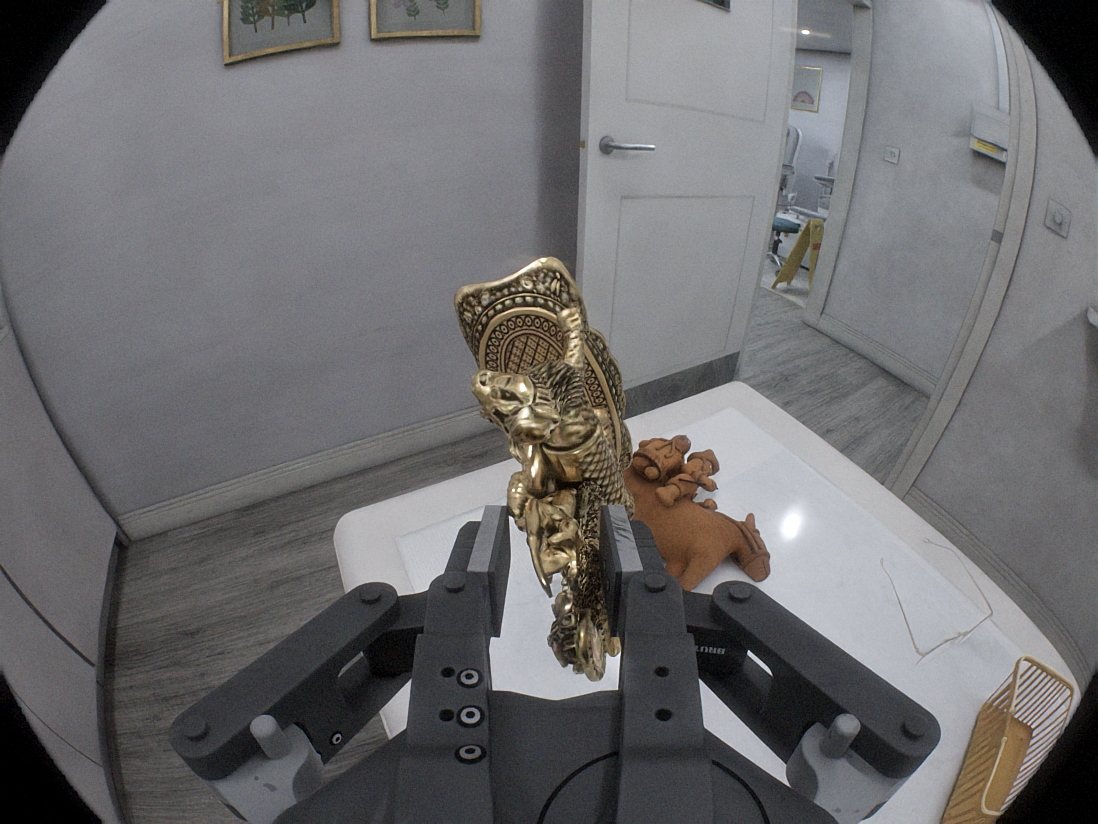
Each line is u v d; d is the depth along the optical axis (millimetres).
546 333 196
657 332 1598
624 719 56
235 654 938
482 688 62
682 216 1364
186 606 1024
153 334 957
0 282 551
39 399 786
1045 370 778
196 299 985
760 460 548
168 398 1066
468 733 54
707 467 489
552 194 1350
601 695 68
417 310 1356
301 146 928
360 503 1420
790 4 1048
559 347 200
